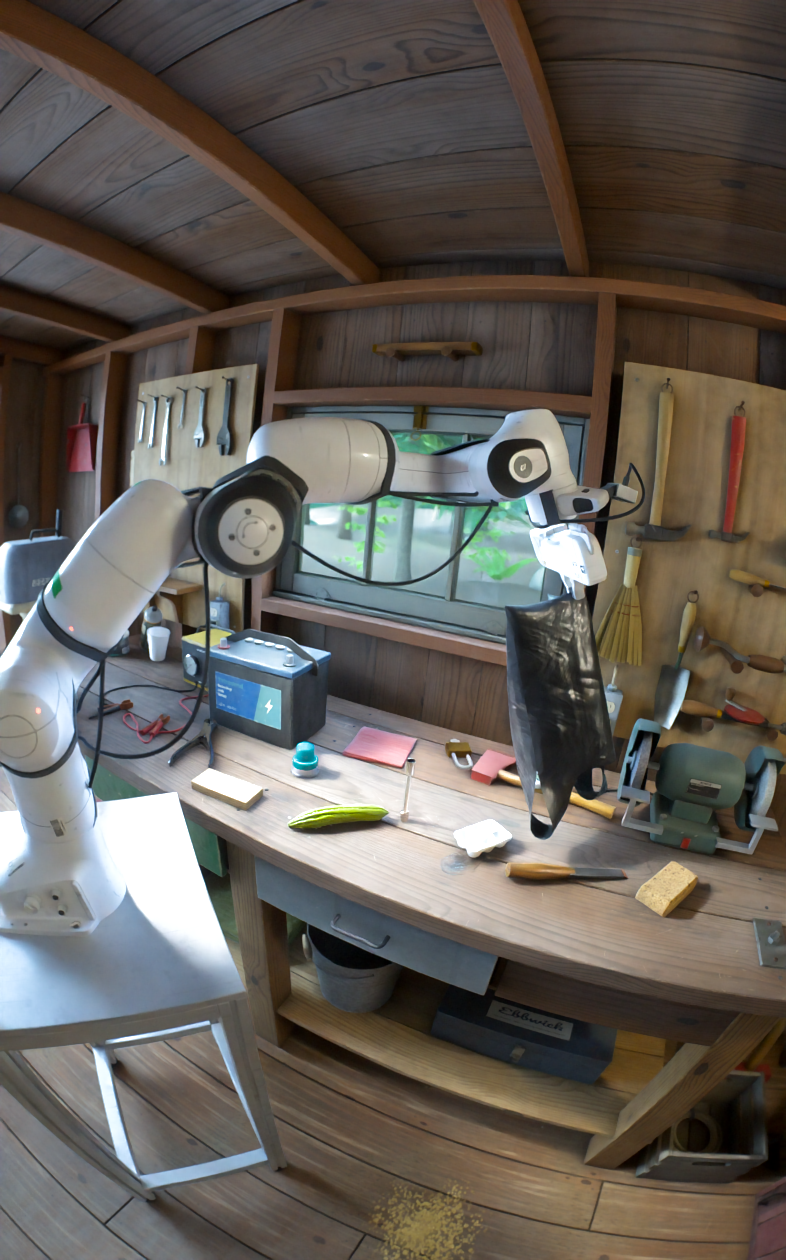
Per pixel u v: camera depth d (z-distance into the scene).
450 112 0.565
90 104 0.458
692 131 0.457
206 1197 0.644
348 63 0.453
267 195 0.778
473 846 0.873
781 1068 0.935
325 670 1.253
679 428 0.943
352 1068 1.110
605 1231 0.574
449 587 1.351
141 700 1.314
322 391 1.300
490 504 0.727
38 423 1.973
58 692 0.464
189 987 0.497
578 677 0.830
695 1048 0.641
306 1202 0.685
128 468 1.835
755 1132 0.668
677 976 0.575
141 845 0.733
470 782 1.108
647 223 0.770
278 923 1.029
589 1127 0.771
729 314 0.852
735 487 0.906
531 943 0.661
